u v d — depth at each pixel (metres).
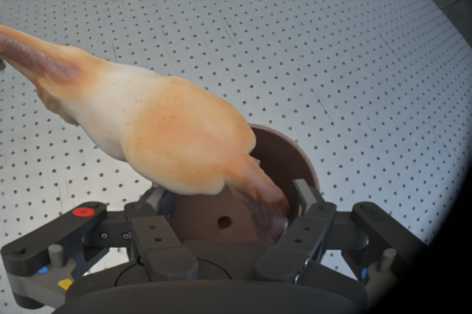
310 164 0.244
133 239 0.093
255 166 0.121
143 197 0.142
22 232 0.386
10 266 0.069
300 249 0.066
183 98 0.130
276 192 0.119
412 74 0.462
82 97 0.150
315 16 0.606
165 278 0.059
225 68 0.550
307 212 0.097
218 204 0.355
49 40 0.659
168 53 0.591
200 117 0.126
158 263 0.065
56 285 0.068
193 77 0.546
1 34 0.149
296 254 0.060
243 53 0.566
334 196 0.360
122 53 0.606
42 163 0.467
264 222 0.135
